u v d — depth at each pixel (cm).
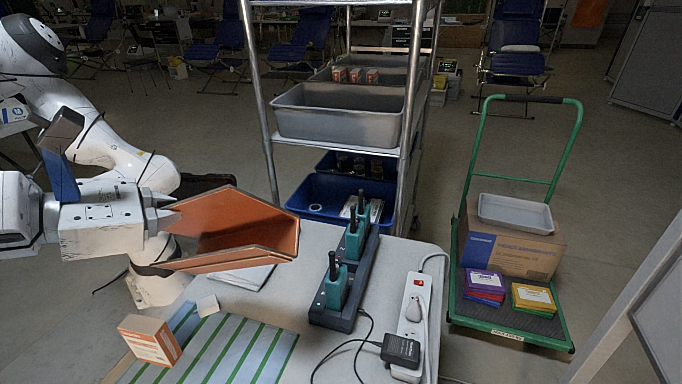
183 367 60.7
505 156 292.2
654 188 242.2
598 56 673.5
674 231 48.1
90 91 517.1
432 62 150.8
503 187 247.7
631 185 246.4
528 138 325.0
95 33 604.3
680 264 47.1
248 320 69.0
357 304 68.3
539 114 383.7
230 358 62.0
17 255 35.4
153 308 85.4
